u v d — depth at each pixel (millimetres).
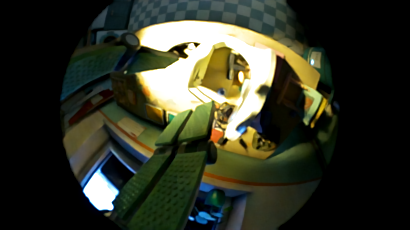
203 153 57
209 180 366
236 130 177
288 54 200
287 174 381
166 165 66
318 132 566
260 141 401
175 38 304
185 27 270
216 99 396
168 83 425
